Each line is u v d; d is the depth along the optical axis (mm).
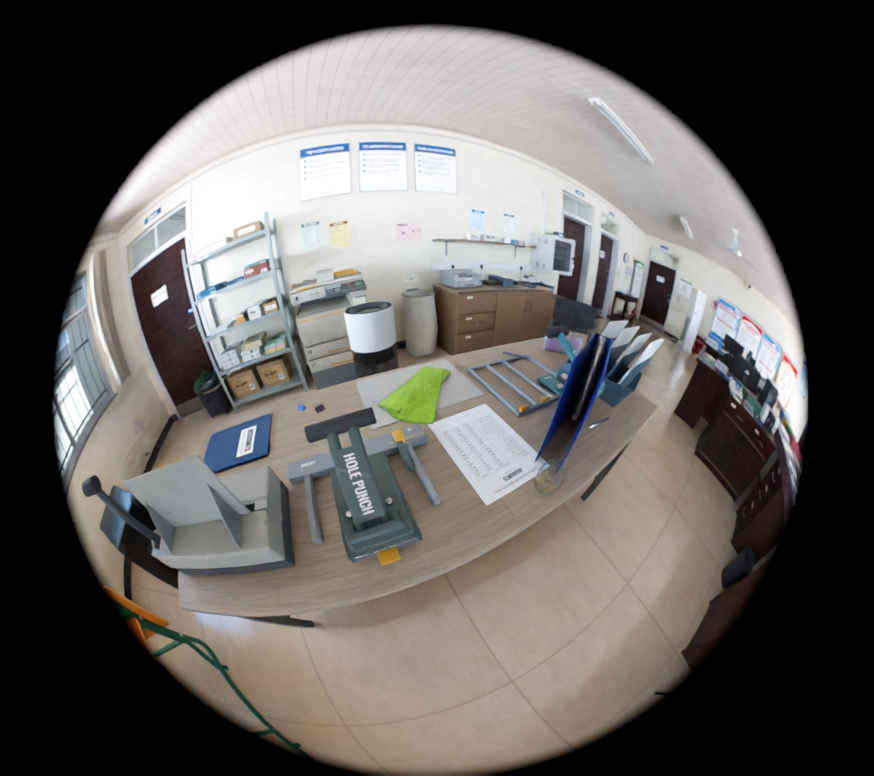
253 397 1967
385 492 476
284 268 1777
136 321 958
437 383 821
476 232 2352
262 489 376
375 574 356
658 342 543
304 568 347
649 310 4674
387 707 336
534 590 809
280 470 545
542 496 477
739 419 670
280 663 420
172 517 235
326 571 350
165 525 216
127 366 867
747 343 1502
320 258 1891
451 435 645
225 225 1176
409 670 526
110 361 577
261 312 1628
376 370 1141
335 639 620
